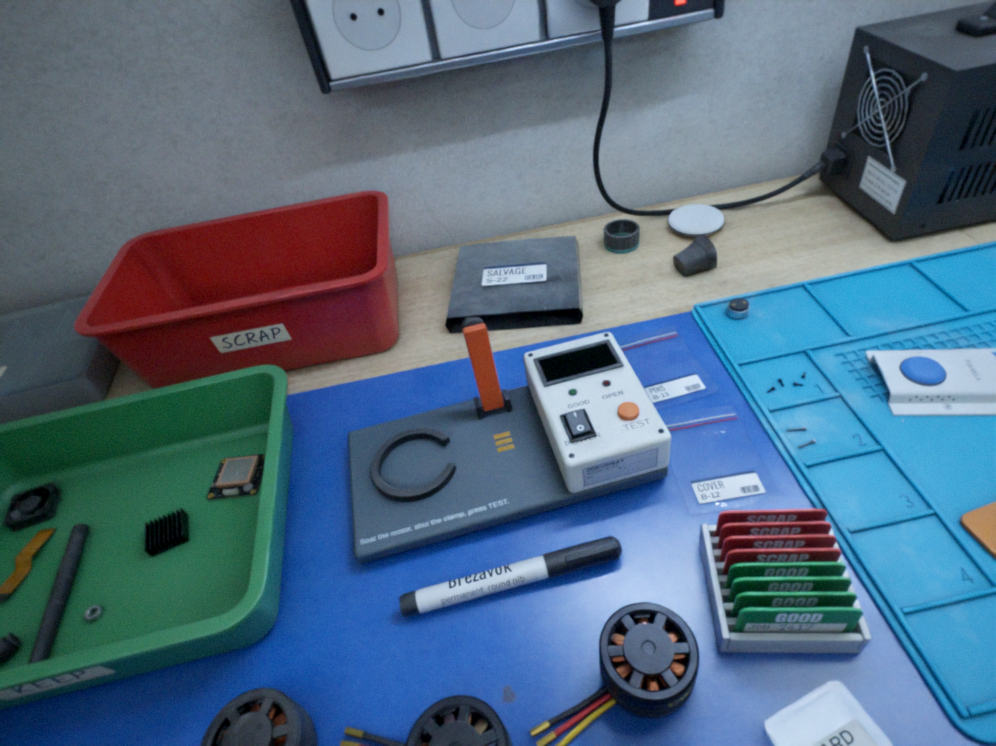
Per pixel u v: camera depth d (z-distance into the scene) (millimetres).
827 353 464
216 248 584
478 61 492
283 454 429
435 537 380
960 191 553
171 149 545
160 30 482
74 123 517
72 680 330
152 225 590
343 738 315
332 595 374
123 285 533
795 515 333
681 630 302
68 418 446
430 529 381
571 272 559
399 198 614
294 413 495
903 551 346
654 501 393
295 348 514
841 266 546
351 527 408
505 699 319
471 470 410
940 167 507
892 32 521
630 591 352
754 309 511
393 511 394
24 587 402
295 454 462
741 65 580
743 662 317
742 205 630
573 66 555
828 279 524
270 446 397
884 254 550
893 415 414
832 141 609
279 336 501
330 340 514
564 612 348
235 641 340
